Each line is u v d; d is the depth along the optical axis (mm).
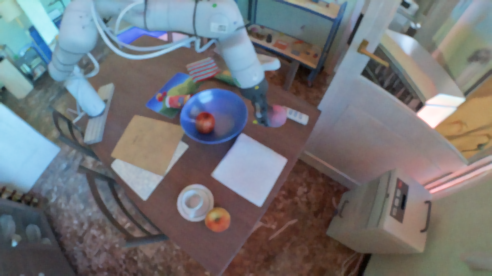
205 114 620
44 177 1204
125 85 806
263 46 1785
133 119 694
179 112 722
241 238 503
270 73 1976
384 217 615
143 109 727
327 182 1370
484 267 226
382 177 821
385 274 749
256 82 393
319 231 1178
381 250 759
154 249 1064
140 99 756
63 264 730
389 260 801
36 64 1838
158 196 551
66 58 278
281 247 1124
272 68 401
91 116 659
